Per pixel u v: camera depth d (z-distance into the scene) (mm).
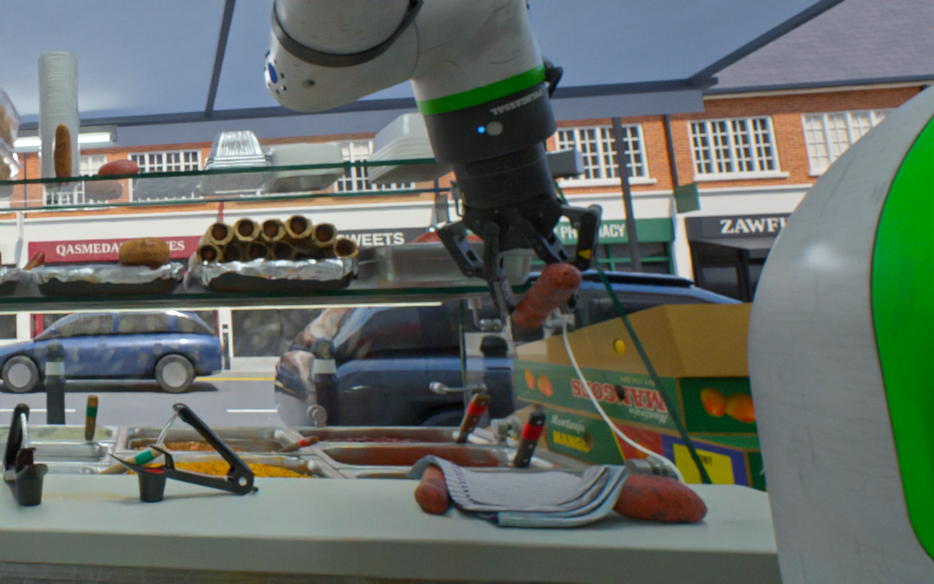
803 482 88
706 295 3990
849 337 79
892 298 74
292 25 539
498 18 560
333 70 555
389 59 570
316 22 516
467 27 564
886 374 75
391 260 975
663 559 523
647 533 555
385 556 554
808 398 86
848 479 80
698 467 735
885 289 75
